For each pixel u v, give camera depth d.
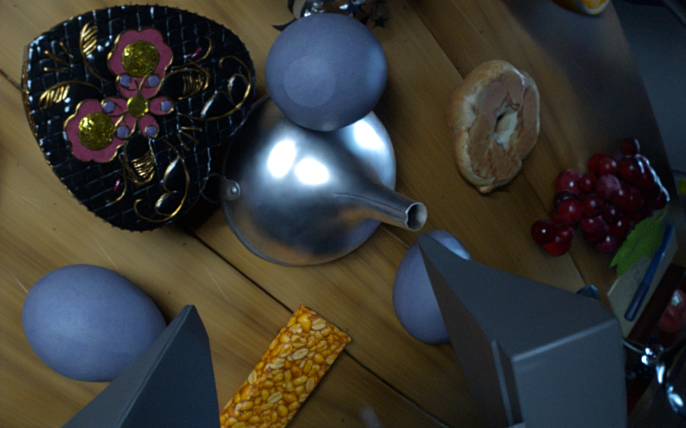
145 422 0.121
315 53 0.252
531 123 0.407
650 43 0.971
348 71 0.255
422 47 0.372
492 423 0.124
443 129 0.401
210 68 0.248
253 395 0.362
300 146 0.305
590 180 0.444
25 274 0.280
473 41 0.393
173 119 0.246
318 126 0.278
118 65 0.226
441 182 0.413
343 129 0.314
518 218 0.471
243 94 0.258
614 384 0.093
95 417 0.116
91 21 0.214
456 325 0.136
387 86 0.366
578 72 0.466
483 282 0.121
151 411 0.125
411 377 0.457
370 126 0.327
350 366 0.417
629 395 0.701
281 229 0.317
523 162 0.455
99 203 0.239
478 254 0.456
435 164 0.406
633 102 0.528
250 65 0.257
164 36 0.232
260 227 0.319
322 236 0.324
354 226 0.324
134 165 0.242
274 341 0.372
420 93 0.382
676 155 1.018
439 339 0.385
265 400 0.368
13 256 0.274
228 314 0.352
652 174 0.429
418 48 0.371
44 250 0.283
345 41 0.256
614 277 0.596
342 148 0.310
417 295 0.374
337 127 0.281
